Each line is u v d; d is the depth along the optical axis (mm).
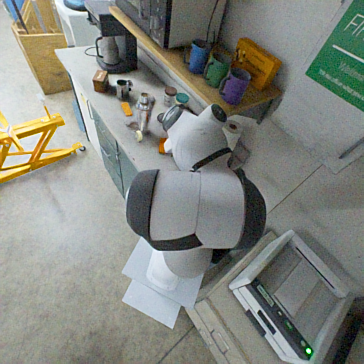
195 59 770
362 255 897
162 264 780
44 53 2267
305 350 756
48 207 1783
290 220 1136
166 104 1374
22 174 1867
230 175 290
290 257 988
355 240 893
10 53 2888
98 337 1363
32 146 2102
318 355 745
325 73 622
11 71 2684
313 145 737
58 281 1494
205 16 871
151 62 1557
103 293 1506
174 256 329
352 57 563
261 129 1046
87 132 2180
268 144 1049
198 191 259
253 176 1229
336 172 712
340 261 993
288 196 1081
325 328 820
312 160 899
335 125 657
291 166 995
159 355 1370
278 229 1239
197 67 790
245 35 909
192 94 1365
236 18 911
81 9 1795
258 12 829
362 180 778
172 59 847
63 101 2563
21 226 1656
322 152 722
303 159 930
